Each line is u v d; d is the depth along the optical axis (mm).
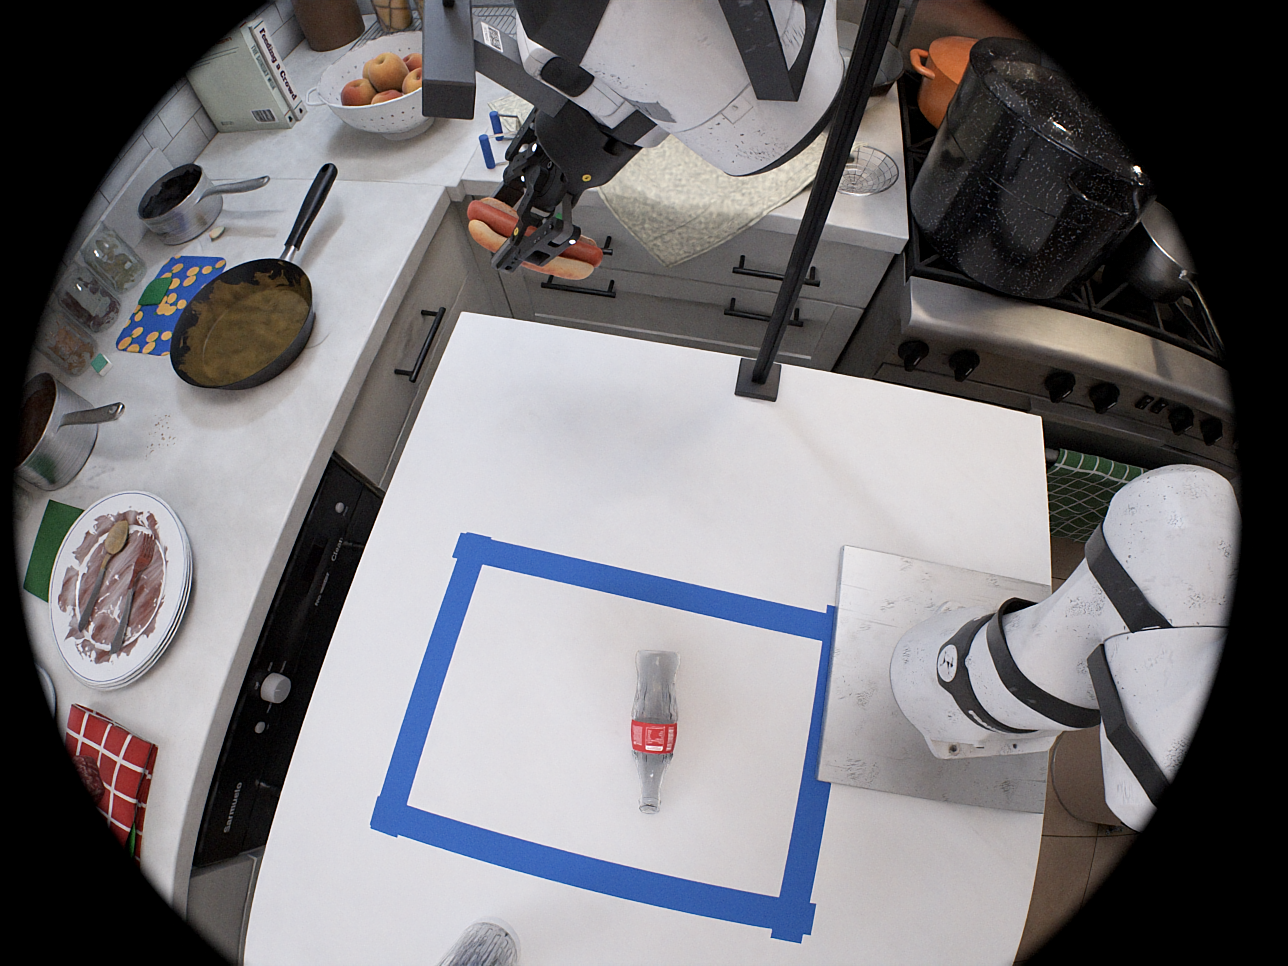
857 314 1014
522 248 427
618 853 563
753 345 1185
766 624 648
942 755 565
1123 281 822
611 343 801
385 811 582
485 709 622
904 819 563
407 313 885
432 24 276
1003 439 727
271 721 716
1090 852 1218
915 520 689
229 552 650
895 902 532
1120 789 267
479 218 459
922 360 892
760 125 249
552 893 550
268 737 712
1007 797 552
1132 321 744
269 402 729
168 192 870
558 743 607
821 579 665
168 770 554
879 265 891
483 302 1182
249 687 663
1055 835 1249
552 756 602
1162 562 286
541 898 548
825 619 647
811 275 922
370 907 544
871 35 328
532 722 616
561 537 695
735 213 834
